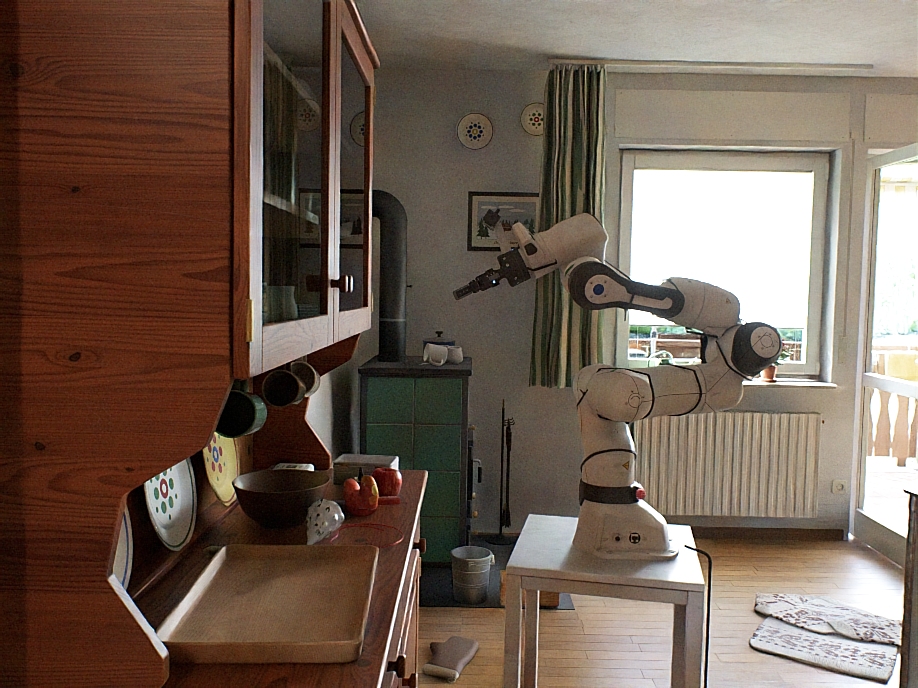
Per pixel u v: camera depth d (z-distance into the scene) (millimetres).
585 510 1704
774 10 3319
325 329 1453
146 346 943
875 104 4293
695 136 4311
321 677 1014
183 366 945
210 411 948
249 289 944
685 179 4441
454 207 4353
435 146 4334
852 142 4300
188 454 951
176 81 924
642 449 4290
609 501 1670
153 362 945
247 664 1045
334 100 1501
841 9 3292
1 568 961
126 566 1245
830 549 4277
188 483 1558
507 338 4394
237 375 949
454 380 3530
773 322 4485
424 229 4362
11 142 930
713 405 1719
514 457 4434
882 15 3353
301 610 1200
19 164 932
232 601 1229
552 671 2850
